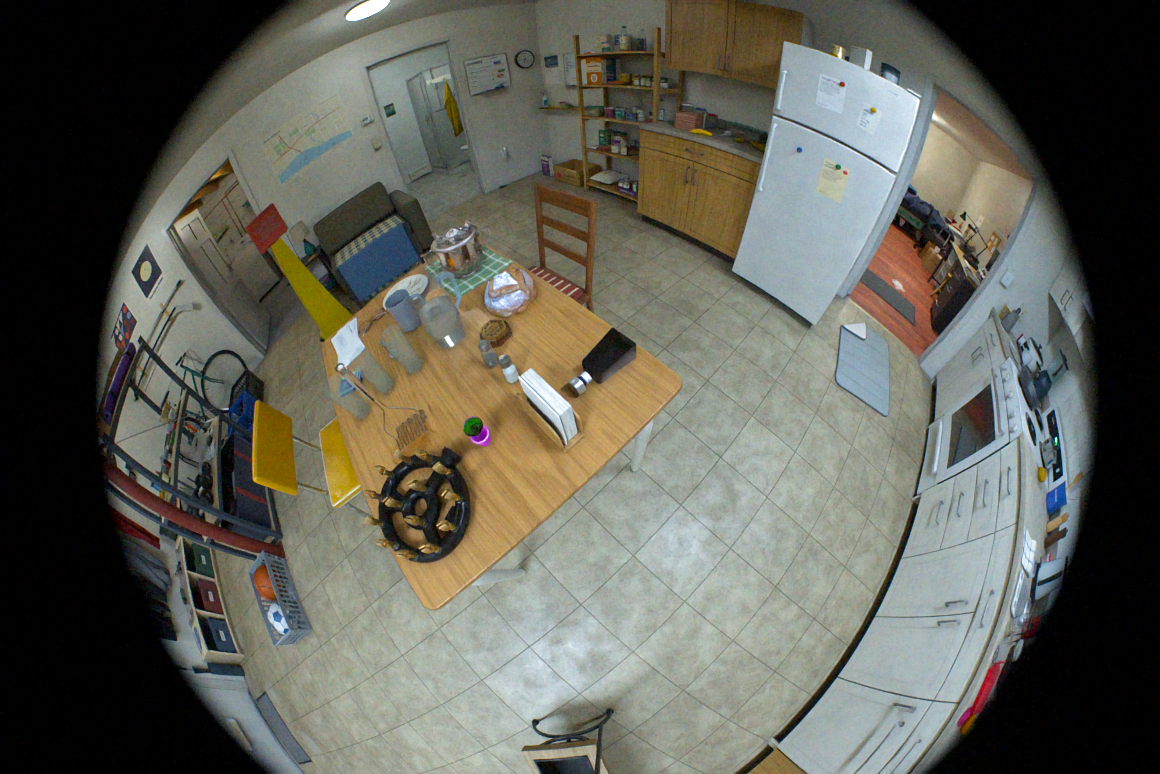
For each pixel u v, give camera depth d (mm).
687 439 1425
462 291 937
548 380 741
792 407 1477
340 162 1578
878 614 758
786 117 911
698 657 917
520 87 2225
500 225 2545
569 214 2561
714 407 1503
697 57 1117
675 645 957
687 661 913
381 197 1960
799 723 568
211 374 1391
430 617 1017
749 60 930
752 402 1506
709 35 912
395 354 815
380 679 794
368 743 508
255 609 785
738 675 844
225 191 1295
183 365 899
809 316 1662
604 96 2053
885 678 415
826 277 1396
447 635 979
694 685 847
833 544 1089
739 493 1275
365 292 1200
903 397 1453
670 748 670
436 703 776
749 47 844
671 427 1461
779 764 403
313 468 1380
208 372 1345
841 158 861
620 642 981
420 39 1097
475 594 1089
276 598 817
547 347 793
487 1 983
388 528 532
